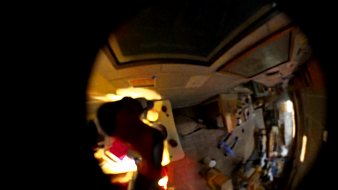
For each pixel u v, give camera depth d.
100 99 0.174
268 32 0.135
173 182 0.980
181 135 1.407
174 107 1.365
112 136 0.064
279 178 1.869
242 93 1.494
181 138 1.391
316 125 0.539
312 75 0.237
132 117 0.112
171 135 0.669
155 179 0.096
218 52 0.254
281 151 3.176
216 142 1.812
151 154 0.108
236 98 1.329
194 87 0.642
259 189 1.798
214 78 0.550
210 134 1.769
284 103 3.211
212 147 1.720
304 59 0.232
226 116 1.102
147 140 0.114
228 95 1.219
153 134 0.133
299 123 1.538
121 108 0.096
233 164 1.936
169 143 0.616
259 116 3.637
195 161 1.409
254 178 1.398
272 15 0.061
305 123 1.202
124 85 0.230
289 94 2.700
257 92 0.743
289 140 2.795
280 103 3.456
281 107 3.417
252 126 2.969
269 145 2.275
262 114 4.012
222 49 0.235
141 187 0.062
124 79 0.197
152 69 0.248
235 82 0.745
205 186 1.306
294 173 1.208
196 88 0.681
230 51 0.268
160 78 0.343
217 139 1.846
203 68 0.380
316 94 0.490
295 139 2.316
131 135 0.092
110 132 0.061
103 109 0.056
